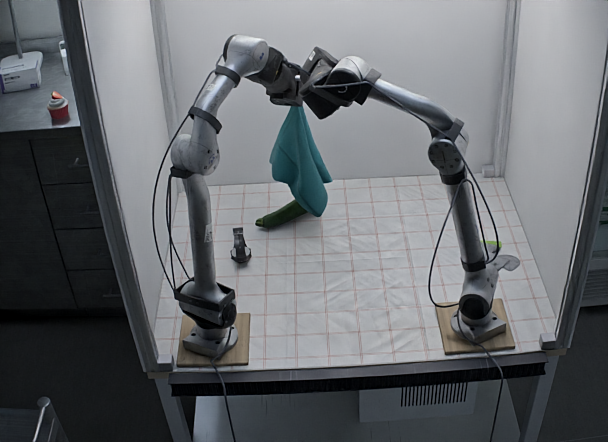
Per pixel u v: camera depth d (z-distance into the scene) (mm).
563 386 2441
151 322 1698
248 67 1469
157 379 1631
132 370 2525
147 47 1792
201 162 1404
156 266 1798
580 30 1463
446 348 1641
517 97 1988
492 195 2114
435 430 2044
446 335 1673
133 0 1642
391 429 2051
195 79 1983
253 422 2074
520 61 1933
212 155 1423
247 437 2031
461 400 2047
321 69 1570
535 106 1826
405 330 1704
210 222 1508
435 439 2018
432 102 1430
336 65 1455
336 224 2020
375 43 1959
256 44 1467
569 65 1550
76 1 1127
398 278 1846
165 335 1693
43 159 2264
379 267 1879
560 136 1645
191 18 1885
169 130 2029
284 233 1992
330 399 2143
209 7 1872
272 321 1732
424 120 1420
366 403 2026
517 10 1895
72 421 2329
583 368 2501
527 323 1709
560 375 2481
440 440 2014
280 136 1883
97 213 2338
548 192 1757
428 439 2019
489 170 2169
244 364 1618
